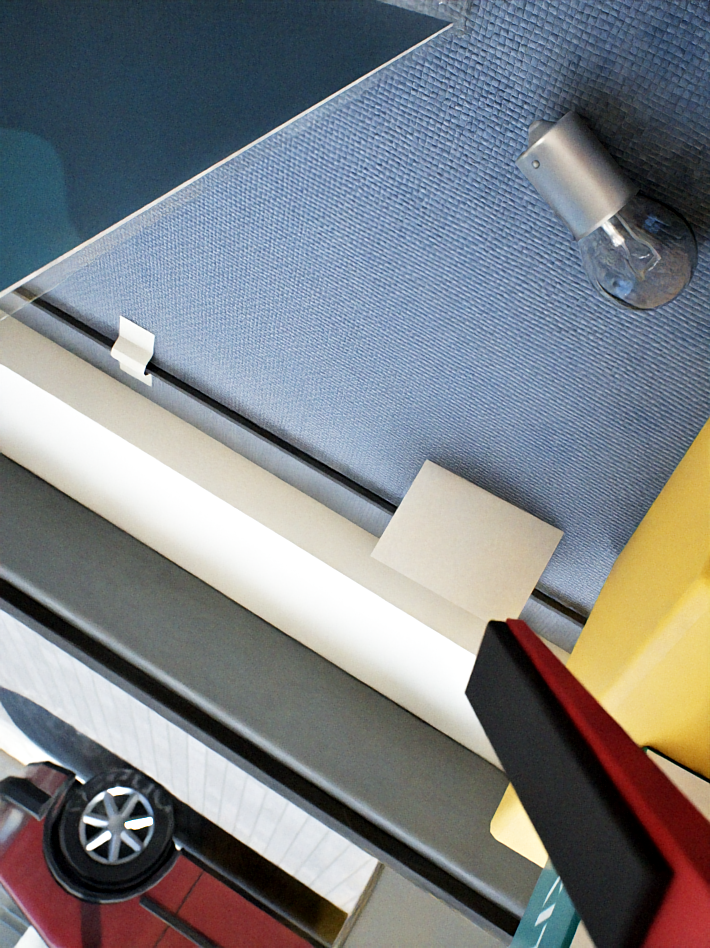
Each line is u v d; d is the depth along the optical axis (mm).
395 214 232
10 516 443
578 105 184
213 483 368
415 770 410
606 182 179
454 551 295
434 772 411
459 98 198
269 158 241
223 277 290
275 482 373
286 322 289
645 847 58
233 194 258
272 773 417
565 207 183
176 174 125
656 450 244
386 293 255
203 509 381
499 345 247
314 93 149
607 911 60
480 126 200
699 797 148
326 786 408
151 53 150
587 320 224
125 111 138
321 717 416
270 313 290
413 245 236
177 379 349
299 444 341
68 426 392
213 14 171
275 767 418
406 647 375
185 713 425
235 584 425
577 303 222
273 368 313
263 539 371
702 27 161
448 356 261
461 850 395
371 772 407
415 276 244
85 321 358
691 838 58
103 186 117
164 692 428
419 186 221
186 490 376
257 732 408
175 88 146
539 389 251
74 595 427
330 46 165
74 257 328
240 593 430
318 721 415
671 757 152
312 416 322
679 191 187
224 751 428
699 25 161
